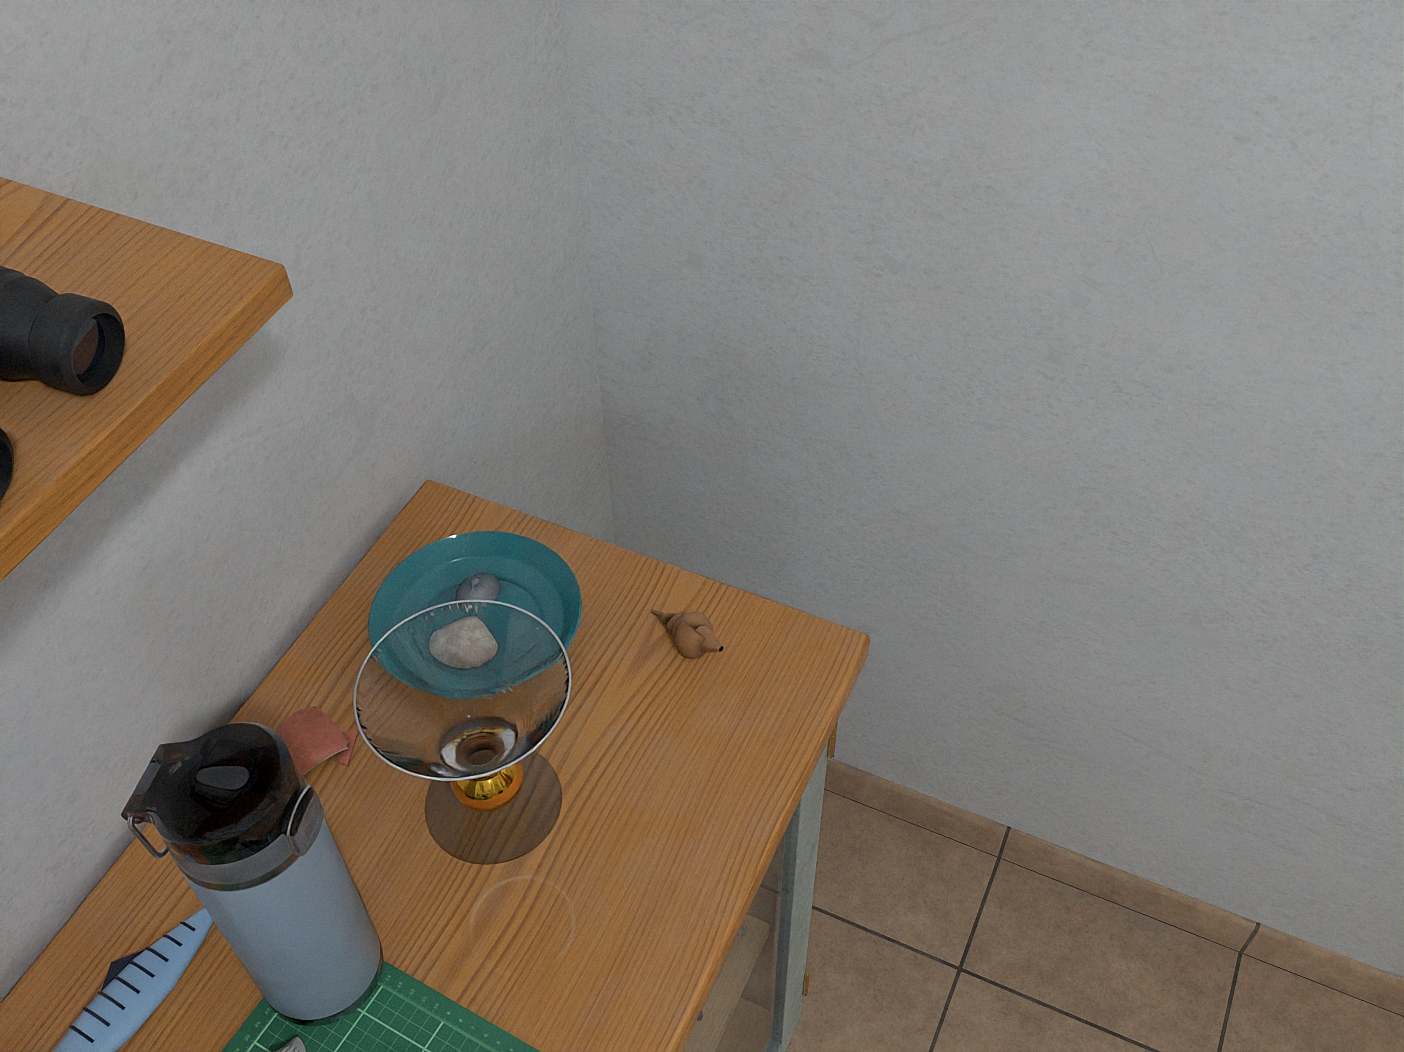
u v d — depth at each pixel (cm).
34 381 60.4
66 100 74.0
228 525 99.2
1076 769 166.9
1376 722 138.6
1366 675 134.6
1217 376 117.3
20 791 87.9
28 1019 89.2
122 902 94.5
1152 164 106.1
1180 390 120.1
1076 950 179.0
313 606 113.4
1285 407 116.6
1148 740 156.8
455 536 112.3
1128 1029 172.0
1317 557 126.7
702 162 125.3
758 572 166.7
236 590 102.7
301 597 111.3
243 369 95.2
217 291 64.3
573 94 126.3
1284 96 97.9
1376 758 142.4
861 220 122.1
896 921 182.1
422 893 94.5
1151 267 112.6
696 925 92.6
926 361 130.6
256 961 80.0
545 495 150.3
